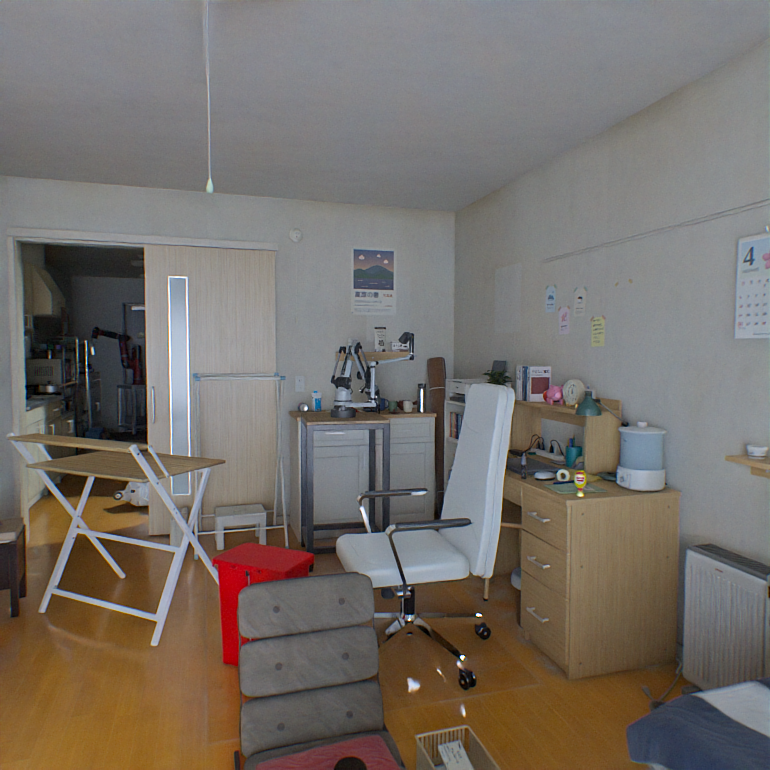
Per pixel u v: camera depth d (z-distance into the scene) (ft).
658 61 7.540
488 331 13.869
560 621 7.911
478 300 14.355
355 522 13.295
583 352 10.416
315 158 11.322
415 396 15.564
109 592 10.604
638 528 8.045
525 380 11.058
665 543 8.186
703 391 7.942
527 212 12.156
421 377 15.585
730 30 6.835
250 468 14.274
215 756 6.365
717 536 7.763
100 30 6.871
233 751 6.441
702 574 7.122
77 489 18.330
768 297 6.878
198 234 13.814
